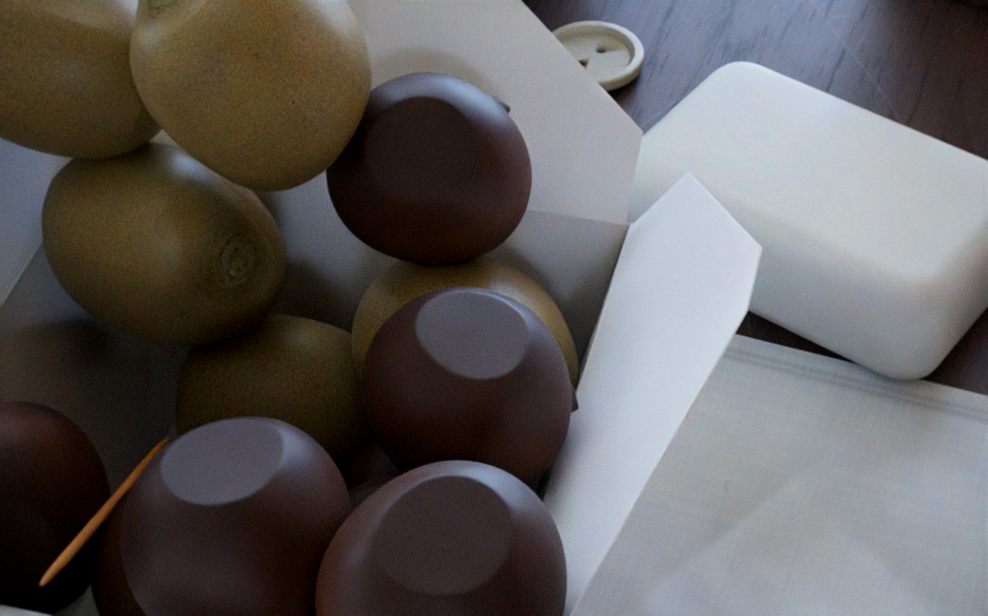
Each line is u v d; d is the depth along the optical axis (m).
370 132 0.381
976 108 0.545
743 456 0.453
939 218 0.464
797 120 0.491
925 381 0.469
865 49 0.565
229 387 0.411
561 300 0.428
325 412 0.410
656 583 0.427
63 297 0.419
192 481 0.317
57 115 0.377
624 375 0.360
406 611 0.296
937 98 0.548
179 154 0.396
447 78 0.389
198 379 0.415
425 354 0.349
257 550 0.312
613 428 0.348
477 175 0.379
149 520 0.316
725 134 0.488
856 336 0.463
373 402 0.357
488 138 0.381
